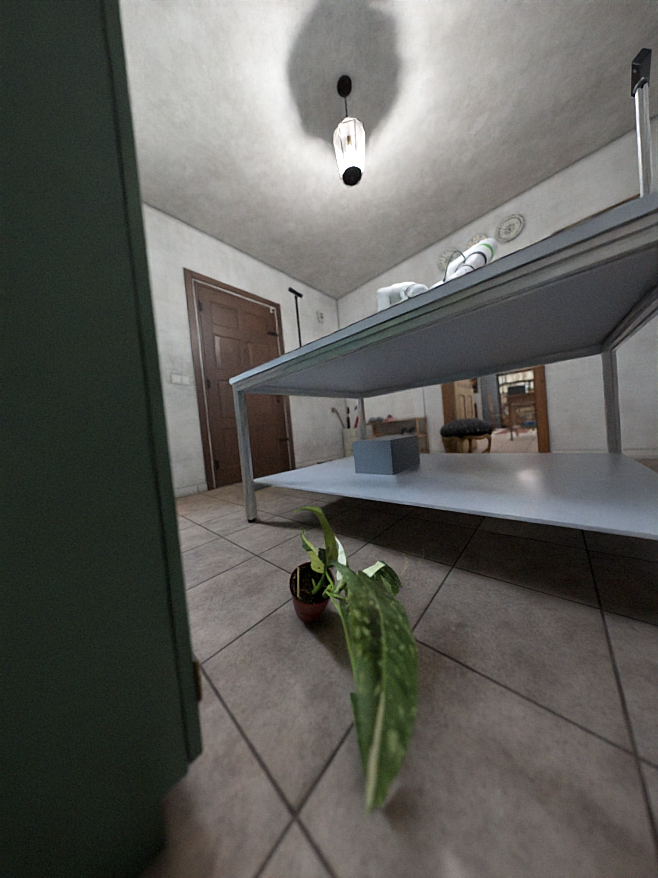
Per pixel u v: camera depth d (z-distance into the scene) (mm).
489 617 603
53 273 251
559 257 497
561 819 297
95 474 267
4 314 228
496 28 1392
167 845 305
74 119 268
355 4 1269
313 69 1483
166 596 310
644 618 560
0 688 216
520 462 1264
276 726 419
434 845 287
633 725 377
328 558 539
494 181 2305
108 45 295
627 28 1437
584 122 1894
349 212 2490
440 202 2474
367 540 1070
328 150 1920
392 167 2093
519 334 1003
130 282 298
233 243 2746
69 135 265
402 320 723
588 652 495
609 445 1303
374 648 347
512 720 397
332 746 385
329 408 3889
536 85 1652
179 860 293
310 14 1287
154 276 2228
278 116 1687
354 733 399
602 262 468
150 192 2111
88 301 270
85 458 262
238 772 366
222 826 316
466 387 3546
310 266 3249
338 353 891
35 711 230
